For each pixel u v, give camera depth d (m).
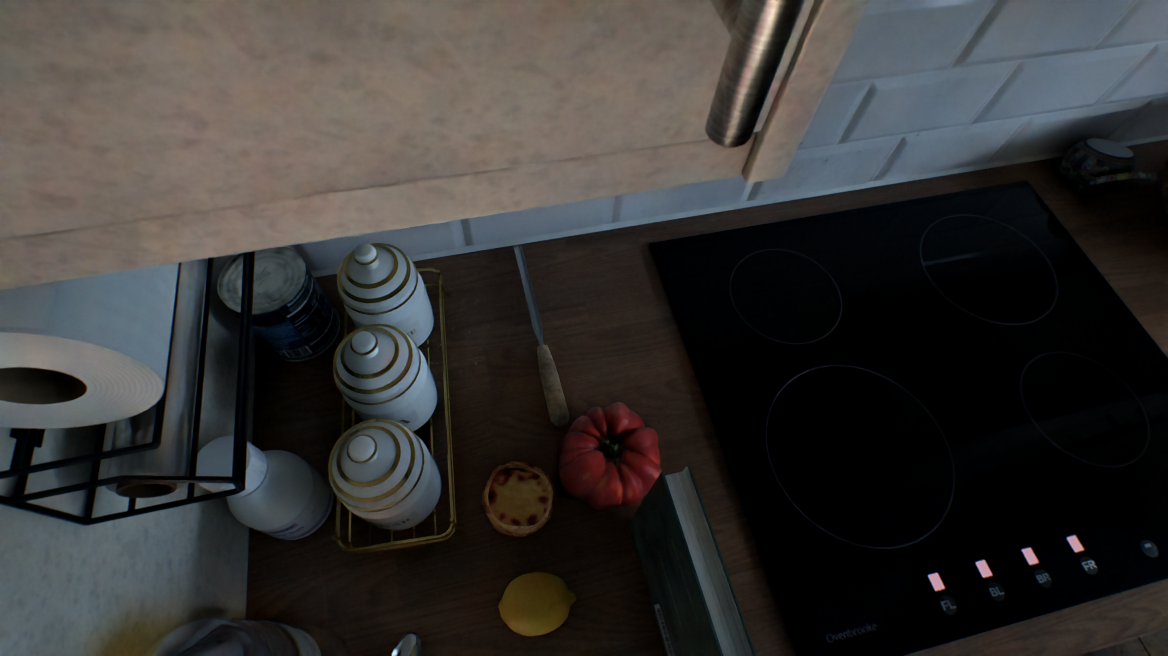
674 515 0.411
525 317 0.720
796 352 0.705
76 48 0.144
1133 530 0.616
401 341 0.548
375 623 0.552
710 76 0.197
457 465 0.628
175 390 0.386
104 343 0.255
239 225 0.212
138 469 0.352
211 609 0.497
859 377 0.691
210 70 0.156
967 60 0.674
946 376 0.697
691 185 0.758
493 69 0.176
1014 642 0.565
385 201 0.219
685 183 0.250
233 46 0.152
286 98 0.168
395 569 0.575
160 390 0.296
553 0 0.161
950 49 0.652
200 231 0.211
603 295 0.740
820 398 0.676
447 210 0.231
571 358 0.695
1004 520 0.616
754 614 0.568
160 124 0.167
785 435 0.653
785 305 0.737
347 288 0.575
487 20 0.162
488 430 0.648
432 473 0.541
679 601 0.450
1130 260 0.801
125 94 0.157
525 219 0.741
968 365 0.705
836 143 0.758
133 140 0.169
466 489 0.616
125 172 0.178
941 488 0.630
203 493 0.518
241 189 0.193
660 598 0.520
